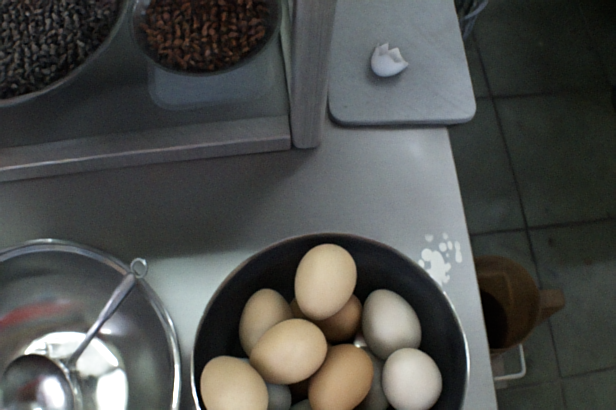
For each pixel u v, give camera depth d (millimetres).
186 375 549
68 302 556
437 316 522
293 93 552
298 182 619
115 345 553
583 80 1470
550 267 1295
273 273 541
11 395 519
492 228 1323
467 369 478
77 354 504
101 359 551
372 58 648
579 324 1251
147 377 536
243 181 618
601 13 1553
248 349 508
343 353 481
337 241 527
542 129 1415
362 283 554
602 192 1362
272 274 541
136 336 545
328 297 485
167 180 616
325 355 478
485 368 558
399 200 615
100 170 618
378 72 644
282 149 625
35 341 553
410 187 620
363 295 558
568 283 1283
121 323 550
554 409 1187
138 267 584
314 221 605
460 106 645
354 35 673
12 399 519
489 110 1428
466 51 1487
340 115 636
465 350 485
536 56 1490
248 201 610
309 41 480
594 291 1277
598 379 1209
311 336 468
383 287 549
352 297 526
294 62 512
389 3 691
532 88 1454
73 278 548
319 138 614
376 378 506
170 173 619
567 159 1389
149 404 526
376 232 602
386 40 672
